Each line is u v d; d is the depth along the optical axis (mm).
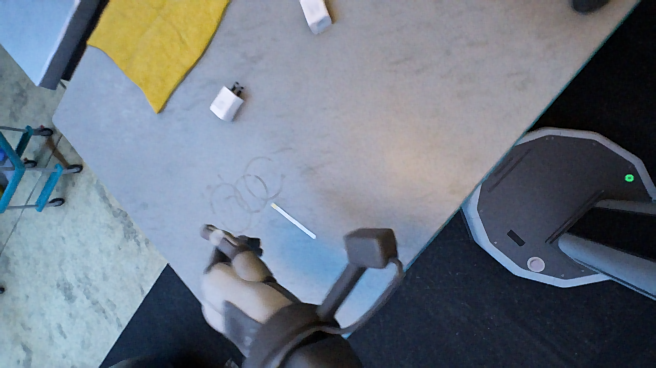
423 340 1117
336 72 349
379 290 322
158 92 440
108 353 1700
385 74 329
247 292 174
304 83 363
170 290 1557
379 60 332
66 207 1887
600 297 940
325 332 153
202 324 1477
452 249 1094
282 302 169
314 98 358
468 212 872
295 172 362
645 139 917
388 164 324
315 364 120
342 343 138
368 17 338
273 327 143
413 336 1130
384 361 1164
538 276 797
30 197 2025
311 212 354
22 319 2005
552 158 795
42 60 520
